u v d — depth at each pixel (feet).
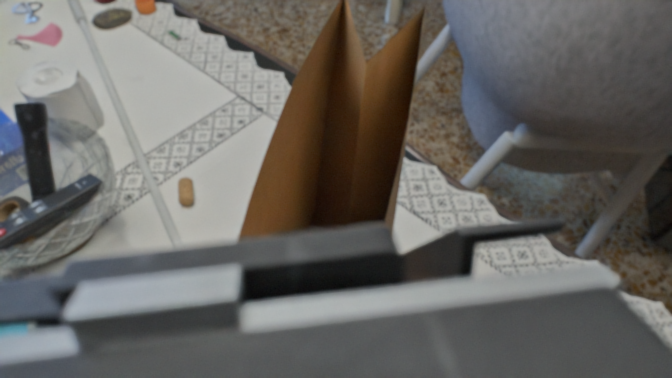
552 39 2.787
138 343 0.185
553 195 5.840
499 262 2.178
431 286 0.206
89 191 2.024
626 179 4.206
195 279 0.198
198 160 2.511
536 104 3.280
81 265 0.213
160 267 0.207
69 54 3.071
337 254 0.207
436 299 0.198
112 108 2.749
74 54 3.073
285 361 0.172
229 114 2.760
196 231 2.216
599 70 2.788
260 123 2.721
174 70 3.010
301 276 0.210
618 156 4.200
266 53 3.171
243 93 2.890
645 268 5.202
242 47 3.215
